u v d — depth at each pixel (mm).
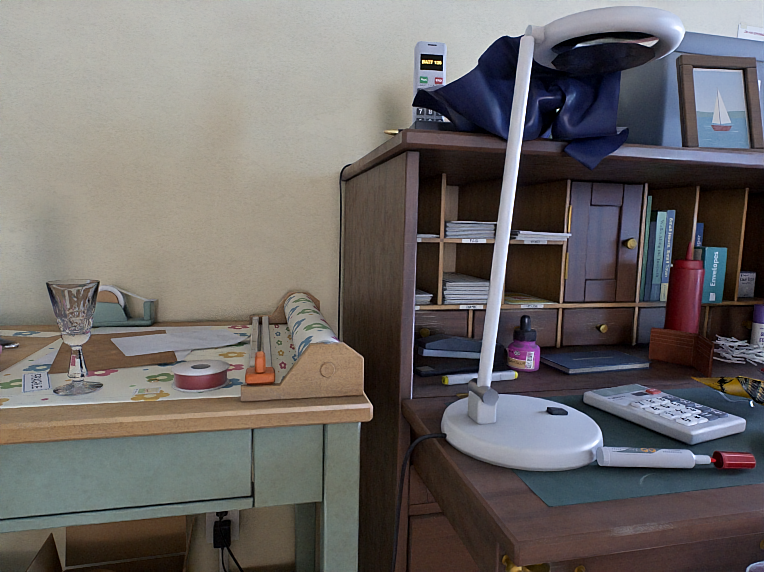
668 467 484
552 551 375
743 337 1080
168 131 1037
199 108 1045
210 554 1159
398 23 1115
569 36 487
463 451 511
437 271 917
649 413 589
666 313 946
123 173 1027
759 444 551
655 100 993
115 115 1012
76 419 524
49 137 991
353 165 927
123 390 616
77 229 1021
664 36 477
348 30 1093
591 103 603
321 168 1114
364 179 890
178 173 1050
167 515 571
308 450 599
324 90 1096
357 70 1107
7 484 530
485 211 1006
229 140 1065
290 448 594
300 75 1081
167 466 565
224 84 1050
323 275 1142
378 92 1122
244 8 1042
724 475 478
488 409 531
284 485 598
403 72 1129
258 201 1092
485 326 535
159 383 646
